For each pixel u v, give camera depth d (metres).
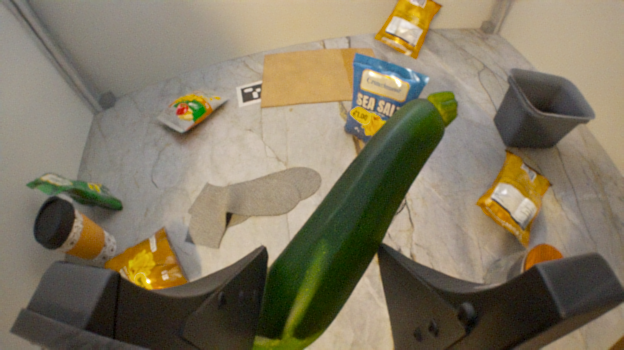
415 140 0.138
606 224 0.379
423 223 0.432
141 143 0.569
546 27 0.539
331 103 0.579
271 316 0.132
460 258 0.396
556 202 0.421
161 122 0.596
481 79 0.605
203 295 0.072
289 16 0.624
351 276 0.137
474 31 0.733
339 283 0.134
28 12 0.347
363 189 0.140
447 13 0.683
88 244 0.368
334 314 0.139
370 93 0.417
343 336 0.357
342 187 0.146
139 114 0.622
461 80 0.603
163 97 0.643
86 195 0.394
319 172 0.495
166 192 0.498
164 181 0.511
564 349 0.288
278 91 0.604
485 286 0.060
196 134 0.565
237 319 0.097
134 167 0.536
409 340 0.090
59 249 0.323
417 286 0.085
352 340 0.353
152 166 0.533
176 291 0.071
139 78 0.648
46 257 0.386
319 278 0.133
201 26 0.583
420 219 0.436
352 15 0.656
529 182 0.402
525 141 0.466
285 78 0.626
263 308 0.135
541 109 0.484
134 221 0.471
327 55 0.661
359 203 0.138
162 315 0.052
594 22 0.393
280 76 0.631
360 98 0.435
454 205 0.442
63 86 0.514
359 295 0.385
